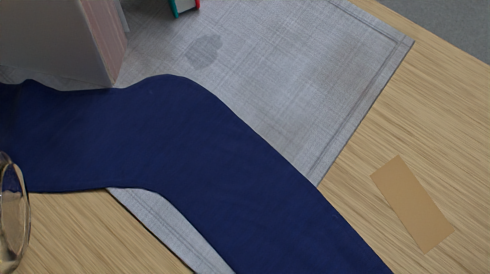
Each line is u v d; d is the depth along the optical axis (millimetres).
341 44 572
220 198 510
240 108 552
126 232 513
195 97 562
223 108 552
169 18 615
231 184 514
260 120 544
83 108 572
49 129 566
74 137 558
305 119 538
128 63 594
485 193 488
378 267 469
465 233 475
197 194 514
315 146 524
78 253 509
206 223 500
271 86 559
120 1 635
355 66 558
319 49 572
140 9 626
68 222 524
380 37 570
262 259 480
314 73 560
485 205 483
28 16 541
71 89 588
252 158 524
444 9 1751
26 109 567
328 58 566
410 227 482
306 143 527
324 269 473
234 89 563
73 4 510
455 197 490
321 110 540
